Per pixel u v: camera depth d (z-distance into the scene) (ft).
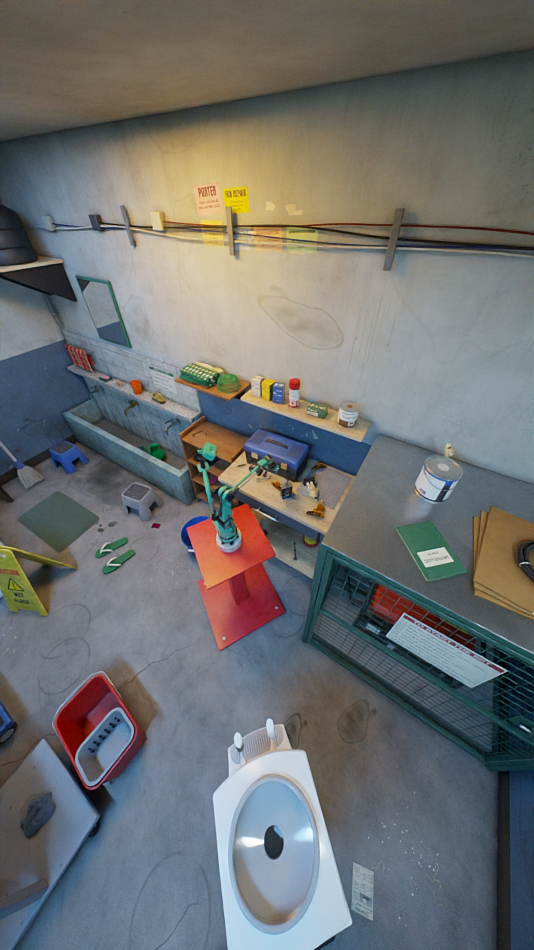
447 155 3.099
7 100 3.710
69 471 10.296
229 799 2.755
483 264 3.424
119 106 4.004
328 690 5.784
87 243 6.838
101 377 9.598
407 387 4.718
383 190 3.529
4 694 5.773
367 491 4.413
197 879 4.199
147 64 2.724
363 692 5.757
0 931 3.640
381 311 4.292
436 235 3.501
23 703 5.669
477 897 4.076
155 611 6.904
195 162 4.513
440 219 3.405
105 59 2.616
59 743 5.251
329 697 5.704
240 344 6.080
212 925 3.934
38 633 6.574
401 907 4.023
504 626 3.030
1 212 6.574
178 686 5.848
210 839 4.458
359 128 3.339
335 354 5.065
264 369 6.113
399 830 4.509
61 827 4.236
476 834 4.476
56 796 4.455
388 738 5.270
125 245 6.241
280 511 5.756
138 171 5.111
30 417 10.003
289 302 4.980
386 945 3.821
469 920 3.948
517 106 2.702
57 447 10.239
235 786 2.817
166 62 2.686
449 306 3.823
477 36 2.287
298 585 7.338
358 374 5.046
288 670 6.032
